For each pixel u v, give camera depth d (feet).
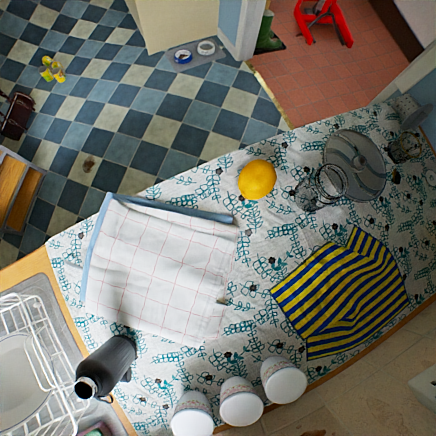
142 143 4.989
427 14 5.034
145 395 1.599
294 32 5.687
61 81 5.130
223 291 1.709
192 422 1.253
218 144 5.049
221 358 1.674
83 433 1.469
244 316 1.724
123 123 5.040
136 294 1.659
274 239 1.809
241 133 5.107
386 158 1.959
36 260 1.704
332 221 1.847
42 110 5.036
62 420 1.445
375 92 5.527
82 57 5.298
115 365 1.202
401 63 5.765
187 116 5.114
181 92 5.198
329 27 5.811
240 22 4.184
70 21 5.471
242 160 1.880
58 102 5.079
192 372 1.648
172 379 1.632
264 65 5.419
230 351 1.684
